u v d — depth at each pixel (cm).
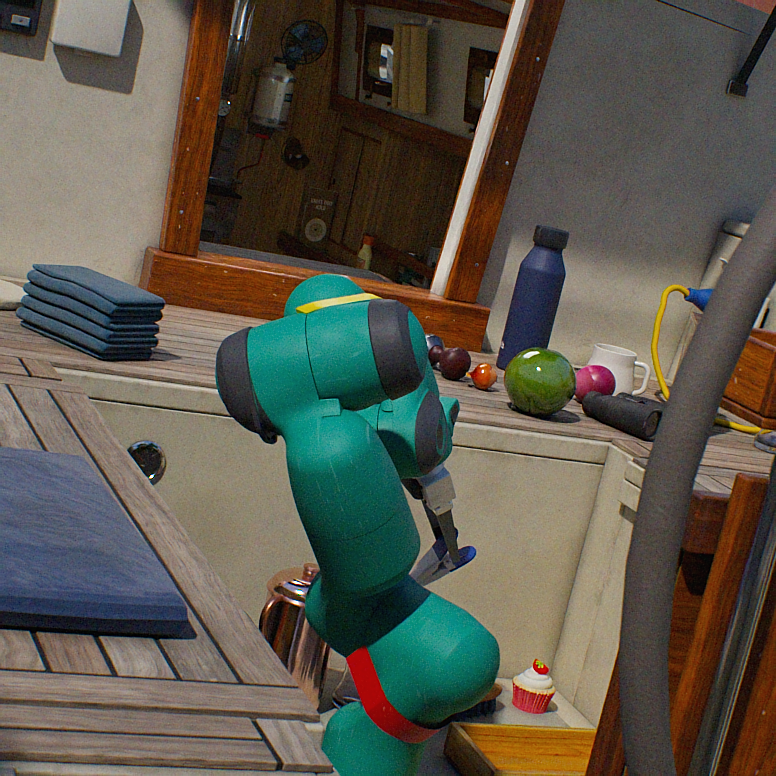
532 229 328.9
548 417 276.5
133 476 189.5
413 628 177.4
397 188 590.4
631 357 302.5
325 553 172.0
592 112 326.9
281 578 238.4
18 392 214.3
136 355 247.7
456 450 261.0
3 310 261.1
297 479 167.5
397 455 205.9
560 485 269.5
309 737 131.2
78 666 134.4
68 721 124.1
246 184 623.2
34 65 286.4
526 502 268.1
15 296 263.4
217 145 599.8
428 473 209.9
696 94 334.2
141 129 295.9
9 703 126.0
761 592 135.9
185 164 296.3
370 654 180.7
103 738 122.7
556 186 328.3
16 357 232.6
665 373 348.8
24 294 266.6
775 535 134.9
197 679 137.4
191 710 131.7
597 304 338.6
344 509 167.2
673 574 97.0
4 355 232.6
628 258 338.4
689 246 342.8
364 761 182.2
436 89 539.9
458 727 236.5
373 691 179.9
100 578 143.1
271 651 147.0
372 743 181.5
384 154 585.3
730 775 143.1
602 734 145.3
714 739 138.3
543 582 273.2
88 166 294.2
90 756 119.8
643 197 336.0
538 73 316.2
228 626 150.6
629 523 262.3
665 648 98.0
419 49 532.8
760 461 281.1
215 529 249.7
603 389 291.8
